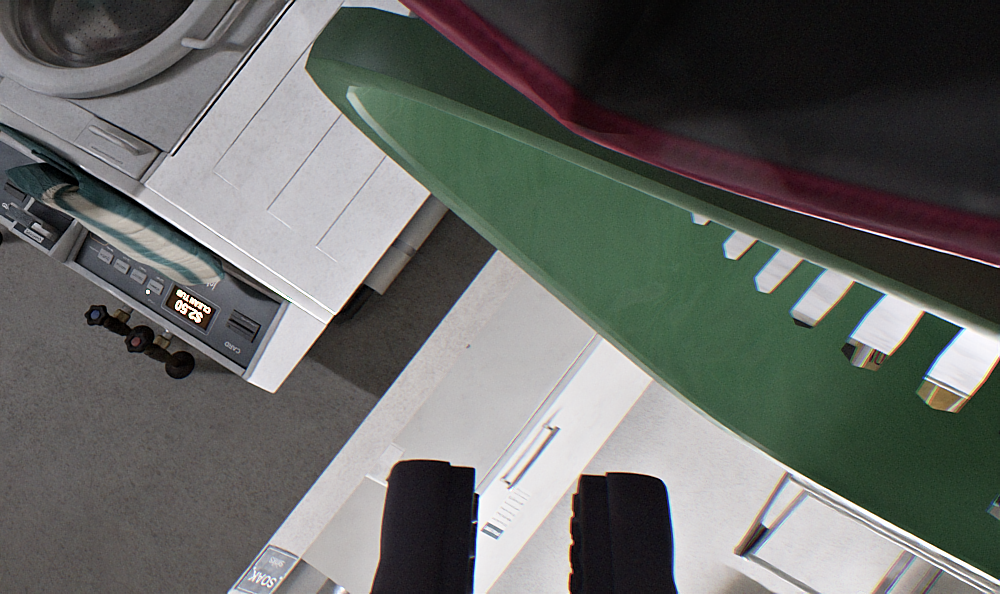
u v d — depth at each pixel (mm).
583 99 415
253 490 3289
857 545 5609
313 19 2637
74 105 2734
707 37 401
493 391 5883
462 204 736
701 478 6023
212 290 3108
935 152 334
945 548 888
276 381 3065
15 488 3622
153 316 3186
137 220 2728
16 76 2783
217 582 3242
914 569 5469
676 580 5910
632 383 6073
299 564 6460
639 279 838
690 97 395
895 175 339
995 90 329
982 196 318
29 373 3743
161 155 2582
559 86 413
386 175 2964
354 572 5873
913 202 332
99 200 2664
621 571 195
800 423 945
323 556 5969
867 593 5521
